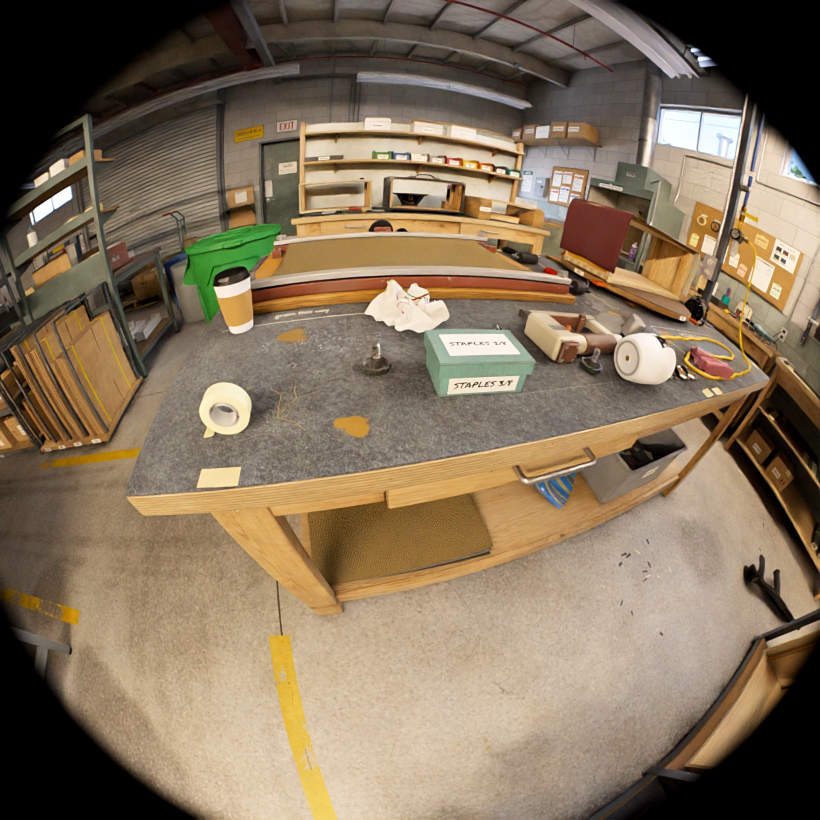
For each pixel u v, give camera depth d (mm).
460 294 595
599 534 1111
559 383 398
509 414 340
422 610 885
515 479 440
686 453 1505
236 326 435
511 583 965
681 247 737
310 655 725
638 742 391
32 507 686
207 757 323
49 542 623
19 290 640
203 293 1543
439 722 588
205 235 3612
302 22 1083
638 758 336
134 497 212
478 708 624
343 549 842
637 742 393
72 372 867
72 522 774
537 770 411
